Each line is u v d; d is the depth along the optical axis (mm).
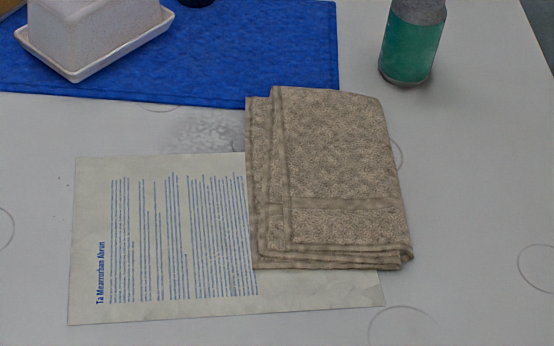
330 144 895
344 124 919
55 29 912
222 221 828
